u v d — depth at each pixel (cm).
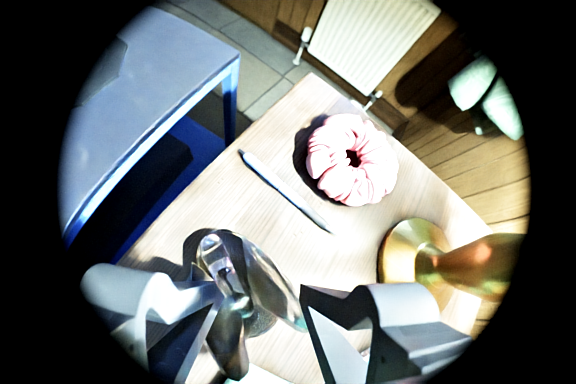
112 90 31.0
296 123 25.4
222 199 20.3
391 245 22.8
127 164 31.0
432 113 99.9
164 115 32.5
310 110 26.7
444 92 101.0
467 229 28.8
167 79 34.4
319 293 8.9
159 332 15.4
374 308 5.1
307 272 20.5
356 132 23.2
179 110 35.6
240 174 21.5
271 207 21.4
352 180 20.5
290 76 126.4
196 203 19.5
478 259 14.9
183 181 69.8
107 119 29.5
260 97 115.9
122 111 30.6
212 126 102.1
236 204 20.5
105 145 28.4
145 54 34.7
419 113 118.1
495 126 44.4
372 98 120.8
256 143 23.1
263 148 23.2
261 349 17.2
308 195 23.0
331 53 113.3
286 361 17.4
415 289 5.6
